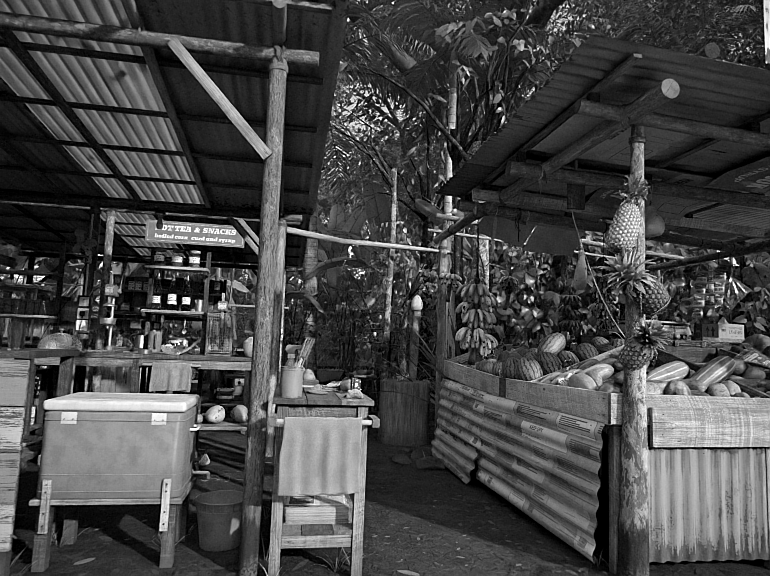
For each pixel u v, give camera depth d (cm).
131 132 371.7
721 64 234.3
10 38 258.7
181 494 247.2
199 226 595.1
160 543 255.9
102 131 369.8
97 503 237.0
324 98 321.9
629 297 257.7
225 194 485.0
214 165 420.7
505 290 514.9
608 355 358.7
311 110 335.0
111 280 431.6
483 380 421.9
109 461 239.7
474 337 434.5
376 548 273.0
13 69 298.8
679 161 340.6
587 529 256.7
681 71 240.9
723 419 261.0
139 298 804.8
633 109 252.8
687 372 302.0
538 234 474.2
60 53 278.9
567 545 286.8
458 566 254.3
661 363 348.9
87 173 438.0
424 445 565.1
